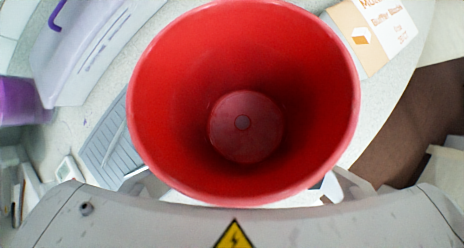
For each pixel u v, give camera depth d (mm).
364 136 218
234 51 118
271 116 149
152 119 82
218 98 159
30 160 267
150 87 85
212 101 155
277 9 81
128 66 237
